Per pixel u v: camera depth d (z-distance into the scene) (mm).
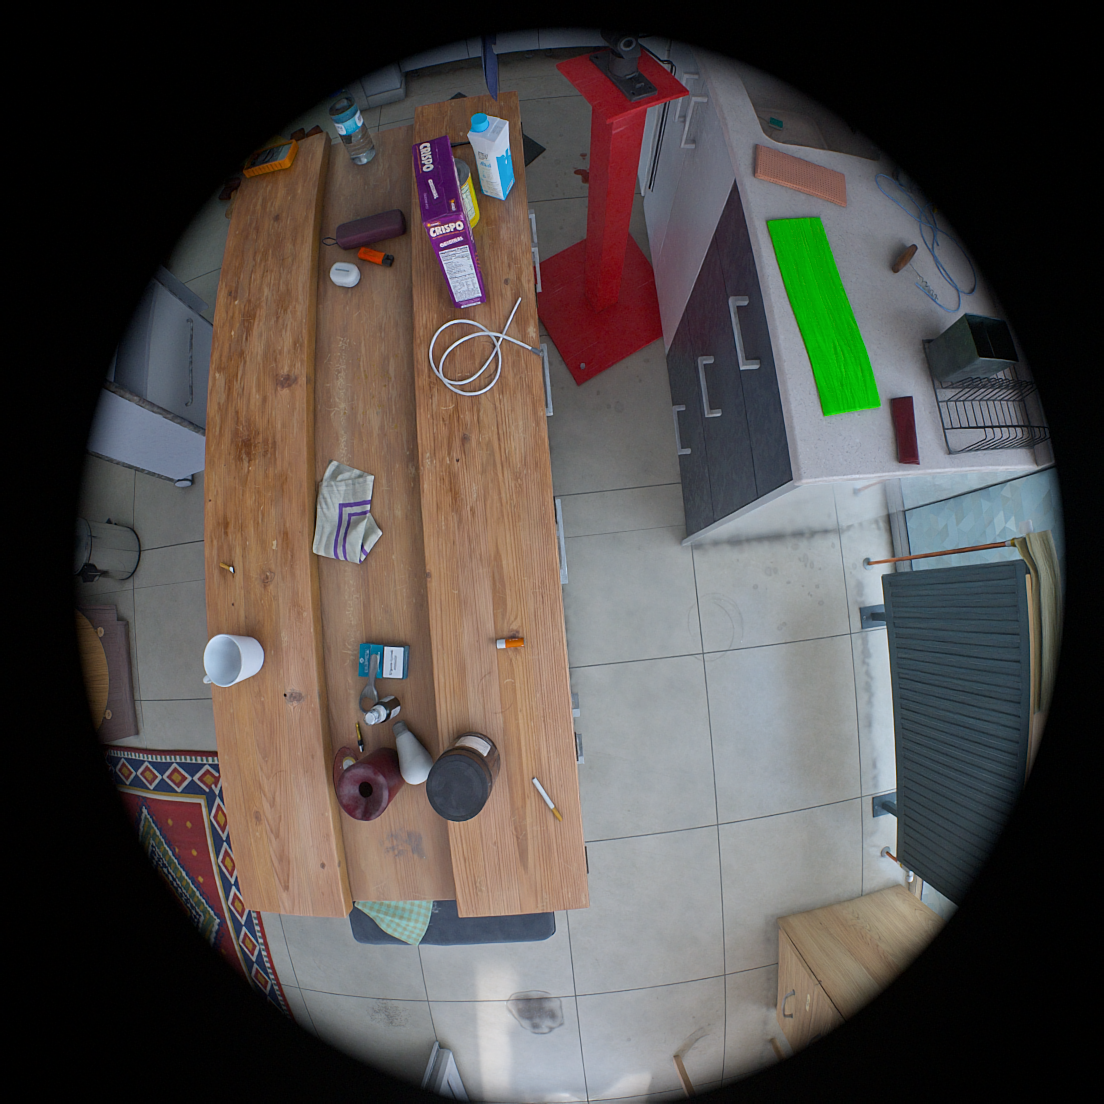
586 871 749
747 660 1598
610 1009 1514
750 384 922
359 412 835
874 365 741
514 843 750
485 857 749
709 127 900
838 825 1557
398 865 781
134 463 1326
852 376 735
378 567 816
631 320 1668
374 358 842
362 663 782
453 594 778
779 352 746
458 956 1530
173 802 1559
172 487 1648
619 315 1670
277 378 805
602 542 1627
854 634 1602
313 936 1533
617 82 825
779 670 1595
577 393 1663
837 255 756
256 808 753
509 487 789
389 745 796
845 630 1604
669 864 1552
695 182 1054
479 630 774
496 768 712
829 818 1559
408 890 778
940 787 1212
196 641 1608
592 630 1607
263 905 741
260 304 816
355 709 800
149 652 1605
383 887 778
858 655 1597
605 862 1554
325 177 867
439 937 1112
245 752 760
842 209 763
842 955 1263
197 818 1555
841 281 744
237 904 1532
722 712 1587
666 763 1576
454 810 641
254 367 807
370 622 810
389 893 777
